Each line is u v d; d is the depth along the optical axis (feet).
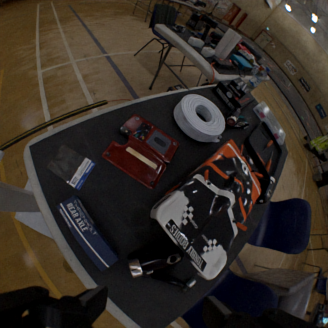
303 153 9.645
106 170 0.991
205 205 0.787
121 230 0.878
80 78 3.987
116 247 0.822
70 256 0.699
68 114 3.404
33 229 2.192
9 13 3.958
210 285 0.900
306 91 31.374
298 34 22.558
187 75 6.048
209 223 0.750
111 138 1.090
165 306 0.736
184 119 1.238
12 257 1.684
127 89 4.460
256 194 0.989
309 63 25.323
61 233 0.735
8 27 3.533
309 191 7.753
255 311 0.959
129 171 1.035
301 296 1.457
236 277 1.708
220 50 2.461
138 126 1.170
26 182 2.470
